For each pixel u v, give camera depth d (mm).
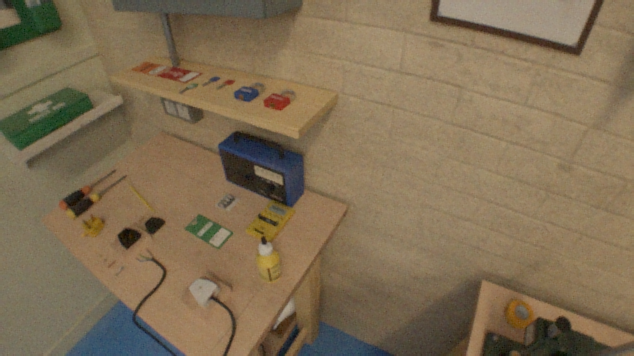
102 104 943
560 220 532
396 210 750
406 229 771
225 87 663
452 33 454
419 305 946
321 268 1104
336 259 1017
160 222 745
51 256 1086
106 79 1103
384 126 629
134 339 1318
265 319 572
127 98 1108
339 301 1200
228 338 540
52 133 817
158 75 732
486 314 606
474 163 569
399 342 1181
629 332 581
